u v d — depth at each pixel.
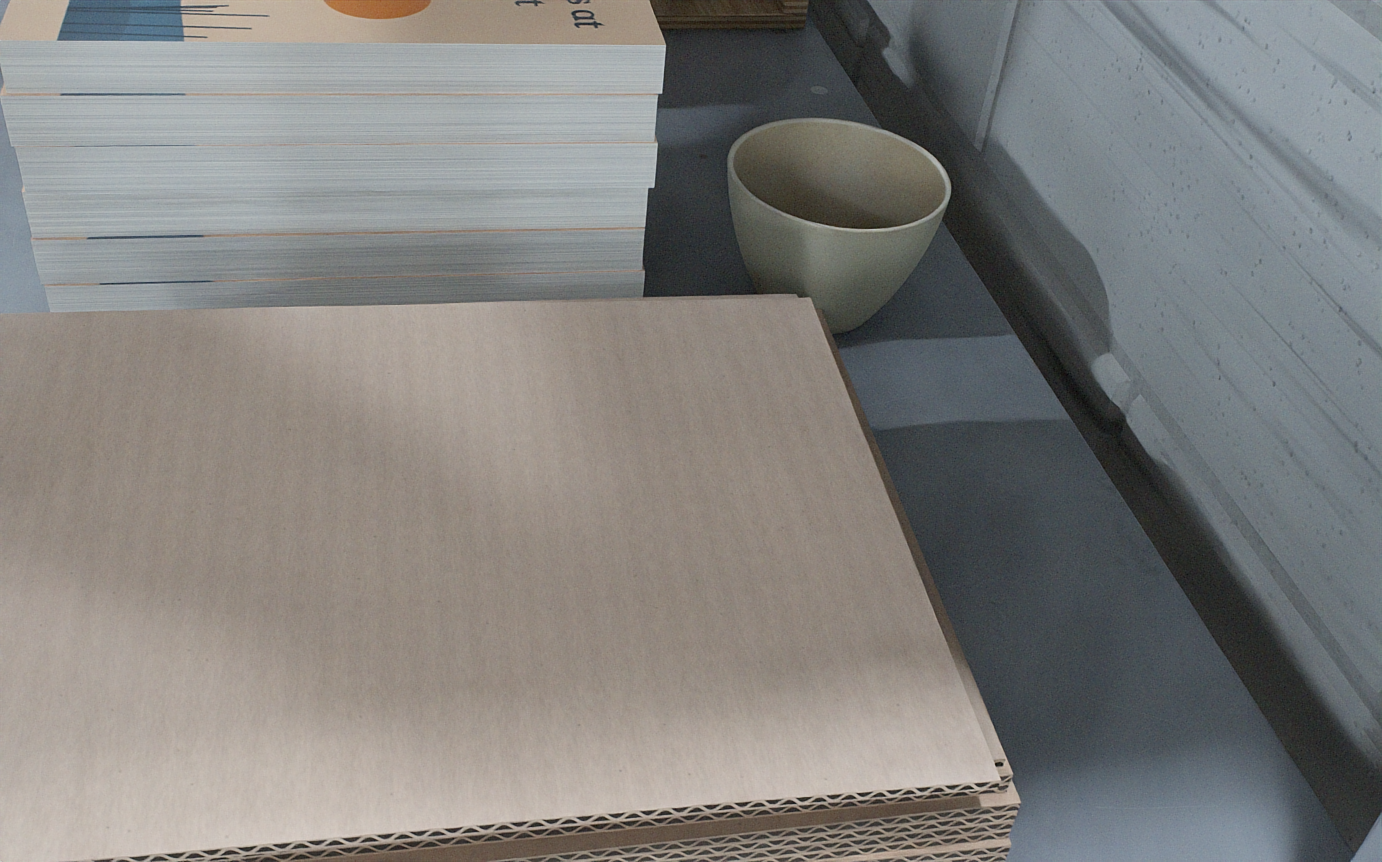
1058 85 0.733
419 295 0.575
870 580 0.410
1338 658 0.559
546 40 0.523
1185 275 0.635
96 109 0.503
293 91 0.514
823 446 0.454
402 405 0.448
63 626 0.369
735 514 0.425
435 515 0.412
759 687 0.375
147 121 0.509
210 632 0.372
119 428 0.428
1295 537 0.573
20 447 0.418
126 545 0.392
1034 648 0.528
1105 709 0.509
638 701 0.367
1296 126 0.554
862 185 0.688
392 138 0.531
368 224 0.554
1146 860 0.462
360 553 0.398
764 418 0.461
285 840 0.327
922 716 0.373
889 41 0.959
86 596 0.377
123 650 0.364
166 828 0.326
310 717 0.354
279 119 0.518
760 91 0.851
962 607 0.541
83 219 0.530
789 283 0.633
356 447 0.431
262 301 0.564
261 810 0.332
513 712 0.361
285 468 0.422
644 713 0.364
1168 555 0.663
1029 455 0.614
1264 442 0.588
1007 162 0.795
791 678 0.378
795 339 0.496
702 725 0.363
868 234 0.604
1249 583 0.604
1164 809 0.478
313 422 0.438
